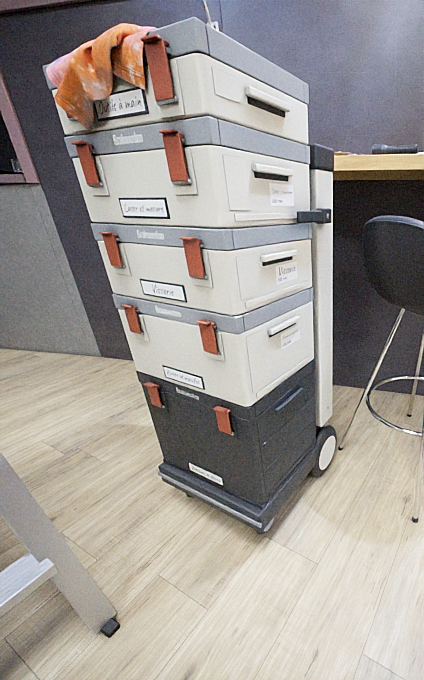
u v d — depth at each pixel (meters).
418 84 1.176
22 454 1.301
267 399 0.778
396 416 1.554
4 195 1.750
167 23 1.266
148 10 1.261
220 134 0.510
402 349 1.638
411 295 0.839
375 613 0.801
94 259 1.818
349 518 1.044
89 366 2.012
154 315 0.740
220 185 0.530
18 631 0.762
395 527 1.016
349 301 1.591
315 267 0.862
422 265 0.768
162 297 0.698
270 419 0.806
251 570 0.893
